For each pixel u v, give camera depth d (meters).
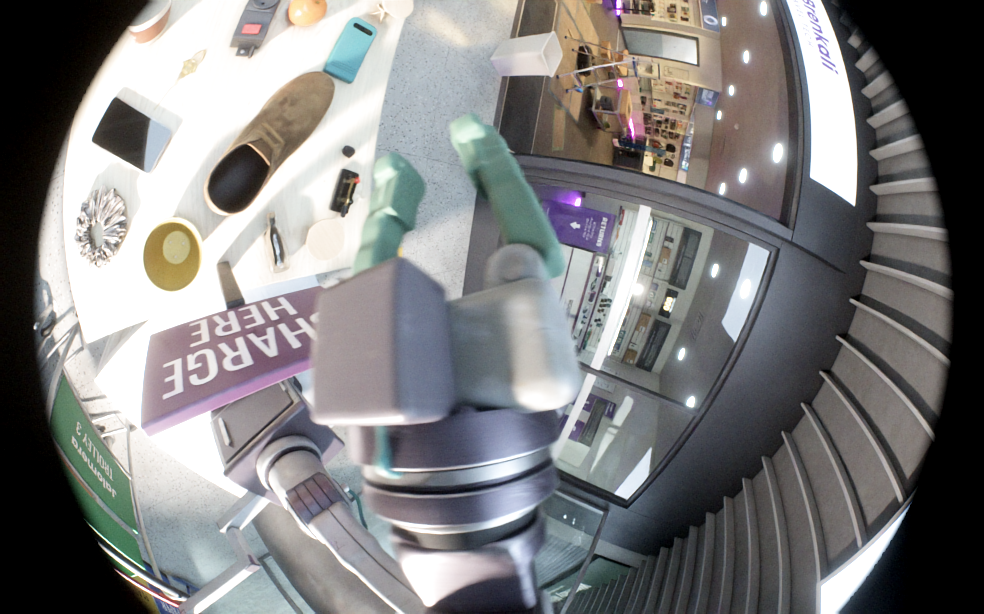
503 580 0.051
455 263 2.383
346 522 0.215
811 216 0.828
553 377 0.057
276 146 0.240
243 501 0.251
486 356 0.064
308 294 0.259
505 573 0.051
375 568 0.178
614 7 2.966
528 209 0.091
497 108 2.034
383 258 0.117
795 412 1.147
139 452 0.386
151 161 0.119
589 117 4.034
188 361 0.114
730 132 3.019
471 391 0.062
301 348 0.174
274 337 0.176
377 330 0.051
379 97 0.411
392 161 0.123
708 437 1.633
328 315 0.058
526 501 0.055
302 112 0.270
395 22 0.331
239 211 0.222
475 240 2.399
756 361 1.344
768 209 1.663
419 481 0.052
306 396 0.556
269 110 0.224
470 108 1.783
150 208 0.148
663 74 3.993
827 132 0.534
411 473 0.053
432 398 0.052
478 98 1.799
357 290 0.057
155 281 0.163
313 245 0.380
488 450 0.054
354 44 0.293
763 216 1.058
